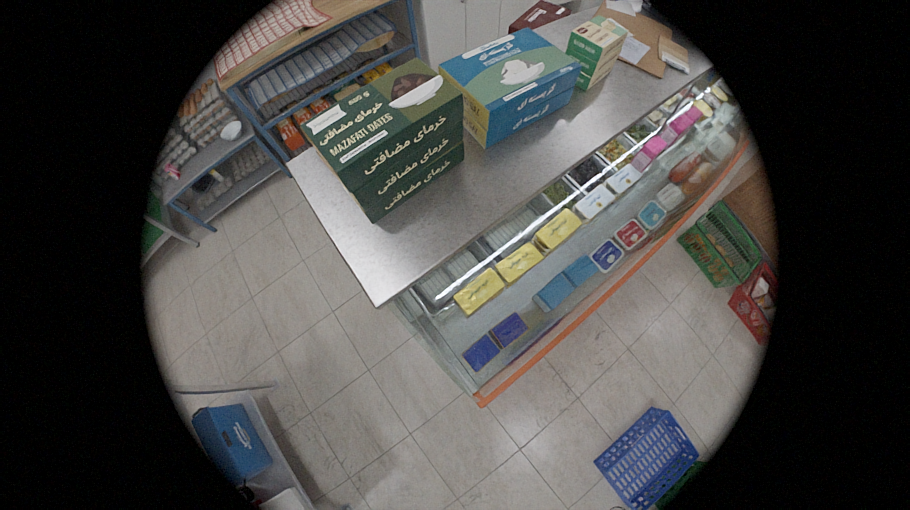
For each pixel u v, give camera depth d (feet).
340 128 1.072
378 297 1.298
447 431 4.532
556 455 4.347
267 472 3.647
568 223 1.925
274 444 3.799
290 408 4.680
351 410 4.667
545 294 2.771
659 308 5.076
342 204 1.466
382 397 4.731
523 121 1.532
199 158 4.753
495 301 3.052
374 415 4.636
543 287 2.799
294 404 4.703
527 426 4.519
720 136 3.772
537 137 1.574
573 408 4.581
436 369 4.863
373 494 4.211
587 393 4.651
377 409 4.668
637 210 3.367
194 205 6.181
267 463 3.558
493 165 1.518
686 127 2.157
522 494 4.164
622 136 3.490
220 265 5.627
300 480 4.271
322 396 4.749
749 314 4.846
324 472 4.326
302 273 5.511
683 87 1.743
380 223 1.423
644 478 4.112
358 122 1.079
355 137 1.053
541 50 1.442
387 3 4.203
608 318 5.056
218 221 5.991
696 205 3.266
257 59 3.630
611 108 1.645
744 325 4.871
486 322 2.982
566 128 1.593
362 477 4.304
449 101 1.105
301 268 5.547
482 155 1.542
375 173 1.144
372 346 5.019
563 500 4.100
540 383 4.737
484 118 1.361
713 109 2.447
